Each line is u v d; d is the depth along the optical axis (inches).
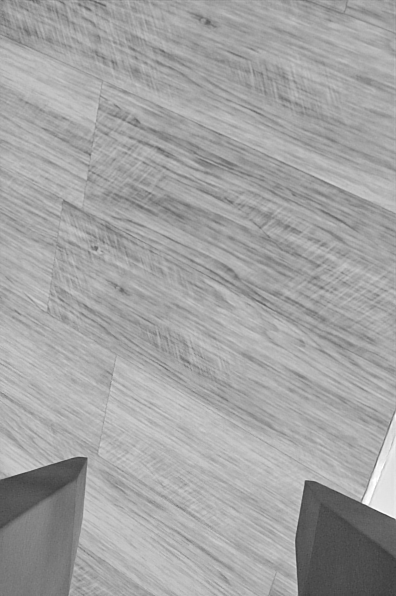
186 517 60.78
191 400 57.53
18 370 65.20
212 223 52.75
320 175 48.25
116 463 62.75
